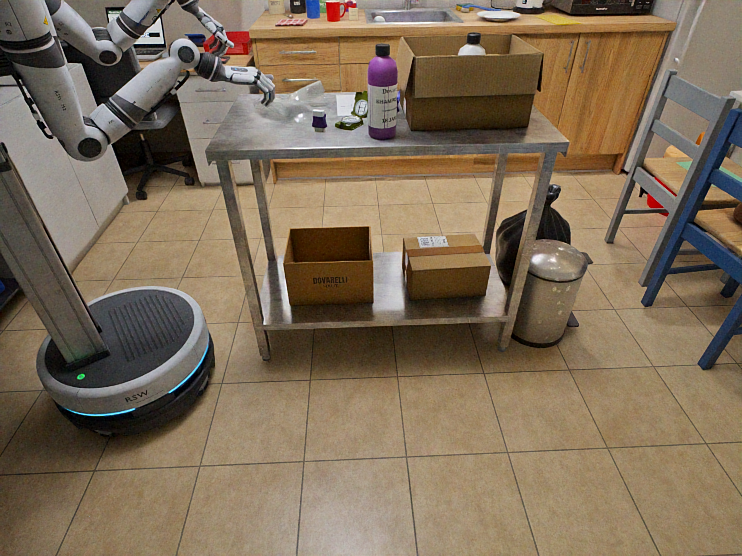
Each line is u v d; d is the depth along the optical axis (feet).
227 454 4.915
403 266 6.243
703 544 4.182
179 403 5.046
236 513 4.428
